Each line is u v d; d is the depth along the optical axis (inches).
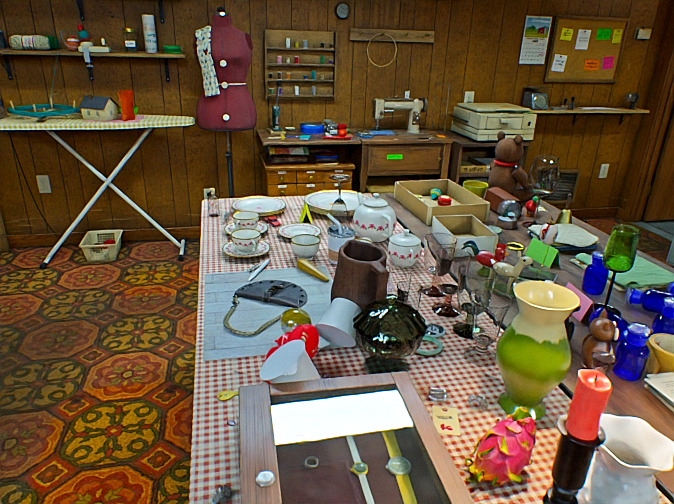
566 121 154.40
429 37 134.85
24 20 114.83
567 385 39.61
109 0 116.86
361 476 29.85
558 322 32.82
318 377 35.43
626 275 57.11
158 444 71.91
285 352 35.65
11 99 120.34
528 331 33.46
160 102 127.65
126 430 74.21
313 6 126.67
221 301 50.09
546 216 77.44
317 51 130.49
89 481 65.72
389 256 59.24
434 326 46.59
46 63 119.02
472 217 68.70
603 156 162.12
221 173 137.89
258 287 52.32
